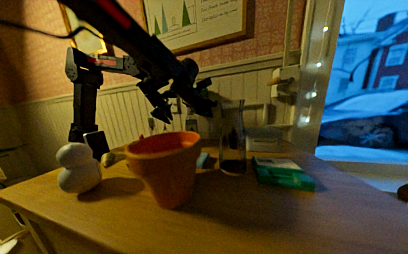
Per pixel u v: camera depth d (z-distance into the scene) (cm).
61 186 18.9
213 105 28.0
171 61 21.1
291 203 16.3
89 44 63.1
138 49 17.4
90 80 37.3
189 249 11.8
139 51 17.7
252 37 41.5
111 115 74.0
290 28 35.8
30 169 132.9
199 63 49.4
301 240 11.9
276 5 37.4
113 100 70.0
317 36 35.2
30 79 91.7
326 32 34.4
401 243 11.1
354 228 12.6
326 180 20.5
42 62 81.5
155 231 13.9
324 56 35.9
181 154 13.1
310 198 17.0
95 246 13.6
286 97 43.0
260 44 41.4
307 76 38.4
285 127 45.6
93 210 17.7
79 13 13.6
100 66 33.6
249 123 49.4
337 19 33.1
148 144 21.3
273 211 15.3
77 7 12.9
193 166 16.9
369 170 49.0
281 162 23.4
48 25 70.4
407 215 13.6
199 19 44.2
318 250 11.0
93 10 13.0
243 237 12.5
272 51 40.9
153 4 47.9
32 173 134.2
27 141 124.0
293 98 42.2
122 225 14.9
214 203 17.3
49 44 74.5
